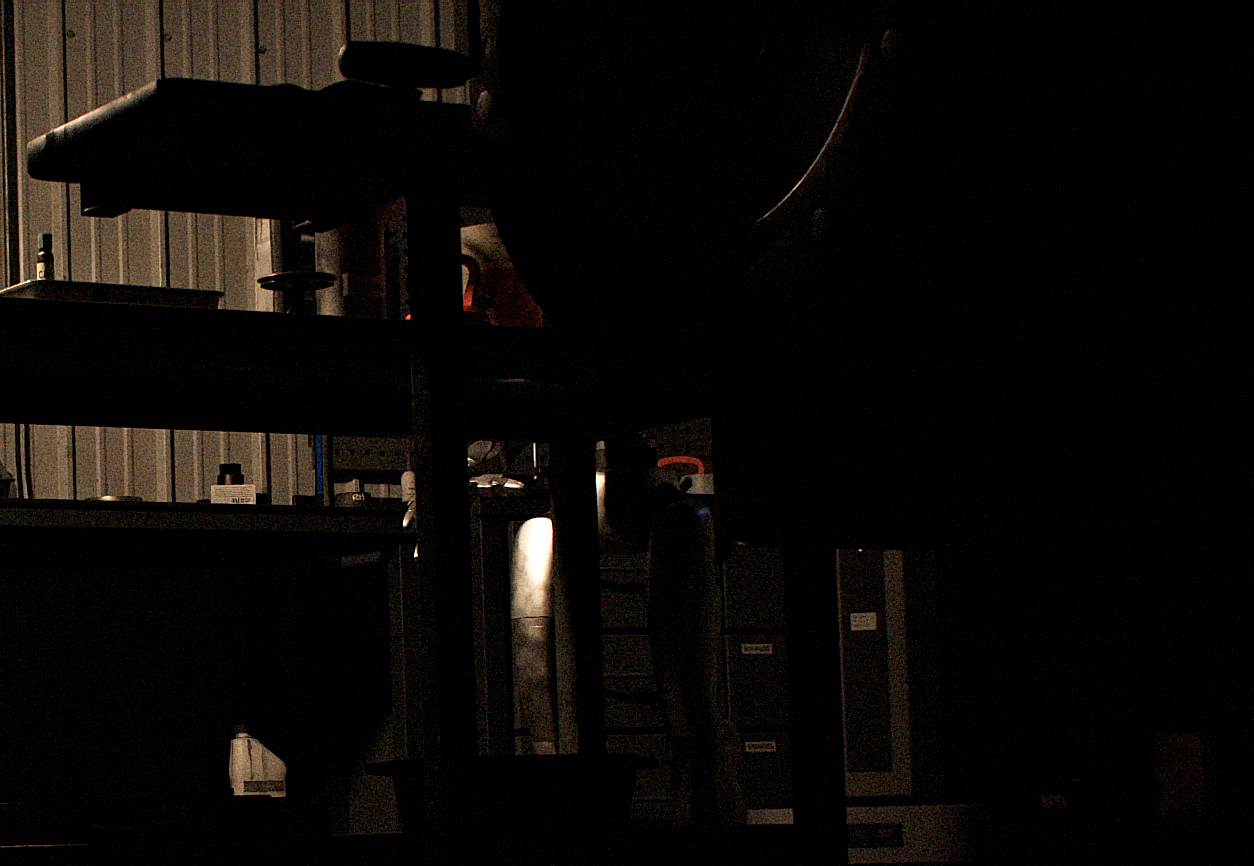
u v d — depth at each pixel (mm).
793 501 2261
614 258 2289
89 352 3644
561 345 3939
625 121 2265
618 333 2204
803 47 2087
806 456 2246
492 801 4003
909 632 6771
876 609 5926
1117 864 7843
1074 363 2038
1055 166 2046
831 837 4065
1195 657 8037
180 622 6746
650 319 2171
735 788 4569
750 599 6472
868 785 5910
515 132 2334
